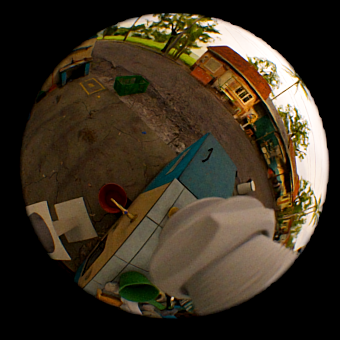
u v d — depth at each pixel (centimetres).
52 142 58.6
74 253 37.1
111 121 115.9
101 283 9.7
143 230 29.3
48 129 53.2
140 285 17.0
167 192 39.2
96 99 109.8
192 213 5.9
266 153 531.5
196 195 47.8
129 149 118.7
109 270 15.8
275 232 414.3
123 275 16.2
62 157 67.1
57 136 64.7
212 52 359.6
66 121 75.2
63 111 71.6
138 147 126.1
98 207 78.8
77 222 57.9
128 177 107.4
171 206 38.1
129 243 25.0
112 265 17.7
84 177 79.7
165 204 37.0
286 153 498.5
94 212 74.4
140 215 40.7
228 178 68.4
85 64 70.4
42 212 12.7
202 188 51.4
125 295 8.2
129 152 117.5
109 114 116.9
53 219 38.4
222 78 502.7
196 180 51.0
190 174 50.3
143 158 124.9
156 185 69.5
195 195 47.5
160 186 57.4
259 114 516.8
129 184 105.4
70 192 65.0
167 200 38.0
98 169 91.4
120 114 126.7
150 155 131.4
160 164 134.6
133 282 12.9
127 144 119.3
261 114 505.3
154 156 134.0
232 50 318.0
